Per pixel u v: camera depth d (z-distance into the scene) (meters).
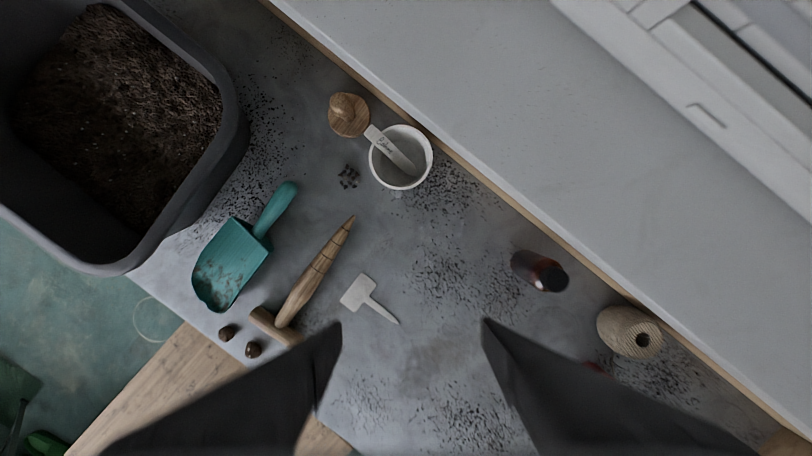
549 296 0.555
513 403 0.129
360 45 0.365
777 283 0.365
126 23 0.485
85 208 0.492
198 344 0.641
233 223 0.534
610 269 0.390
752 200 0.349
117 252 0.457
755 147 0.314
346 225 0.524
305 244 0.555
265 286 0.563
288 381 0.113
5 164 0.464
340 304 0.564
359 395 0.578
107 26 0.488
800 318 0.370
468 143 0.374
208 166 0.407
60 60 0.495
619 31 0.307
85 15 0.493
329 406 0.581
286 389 0.109
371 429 0.583
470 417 0.578
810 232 0.349
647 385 0.565
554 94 0.351
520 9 0.337
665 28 0.275
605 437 0.079
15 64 0.477
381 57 0.365
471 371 0.570
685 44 0.275
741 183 0.347
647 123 0.345
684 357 0.560
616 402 0.091
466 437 0.581
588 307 0.555
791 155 0.297
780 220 0.350
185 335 0.640
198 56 0.395
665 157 0.351
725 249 0.364
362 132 0.526
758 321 0.377
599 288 0.552
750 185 0.346
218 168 0.477
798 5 0.226
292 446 0.106
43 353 1.492
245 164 0.545
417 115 0.389
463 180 0.540
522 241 0.547
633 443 0.075
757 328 0.379
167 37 0.394
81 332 1.479
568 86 0.347
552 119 0.357
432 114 0.372
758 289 0.369
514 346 0.136
